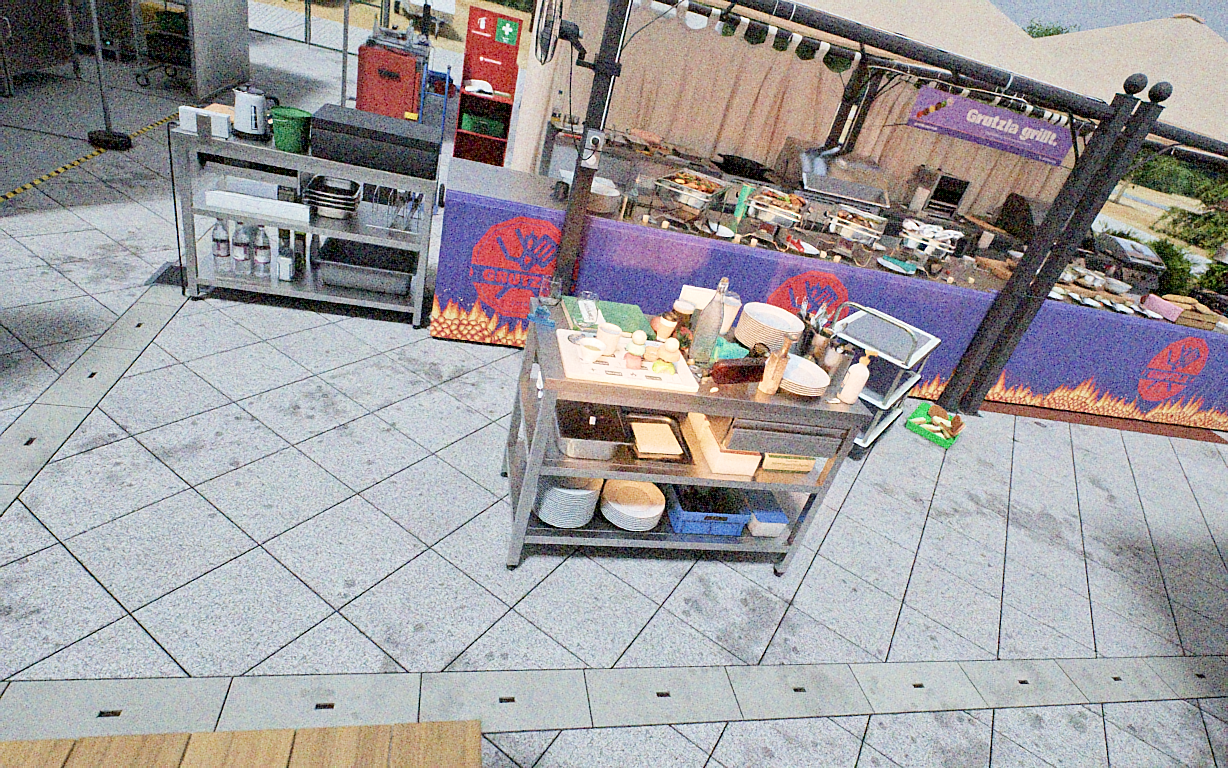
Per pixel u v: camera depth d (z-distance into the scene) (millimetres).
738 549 2587
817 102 6347
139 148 5184
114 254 3660
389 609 2133
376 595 2167
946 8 3718
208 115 3000
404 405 3116
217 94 7156
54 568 1966
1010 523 3571
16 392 2555
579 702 2017
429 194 3390
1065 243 4141
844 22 3183
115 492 2263
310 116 3155
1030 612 2949
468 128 5379
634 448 2391
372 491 2575
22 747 879
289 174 3473
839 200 6010
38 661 1736
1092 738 2405
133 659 1795
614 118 6054
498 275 3591
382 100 7156
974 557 3210
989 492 3813
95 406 2605
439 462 2824
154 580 2013
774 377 2225
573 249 3504
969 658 2603
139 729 1652
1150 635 3023
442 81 10959
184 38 6571
